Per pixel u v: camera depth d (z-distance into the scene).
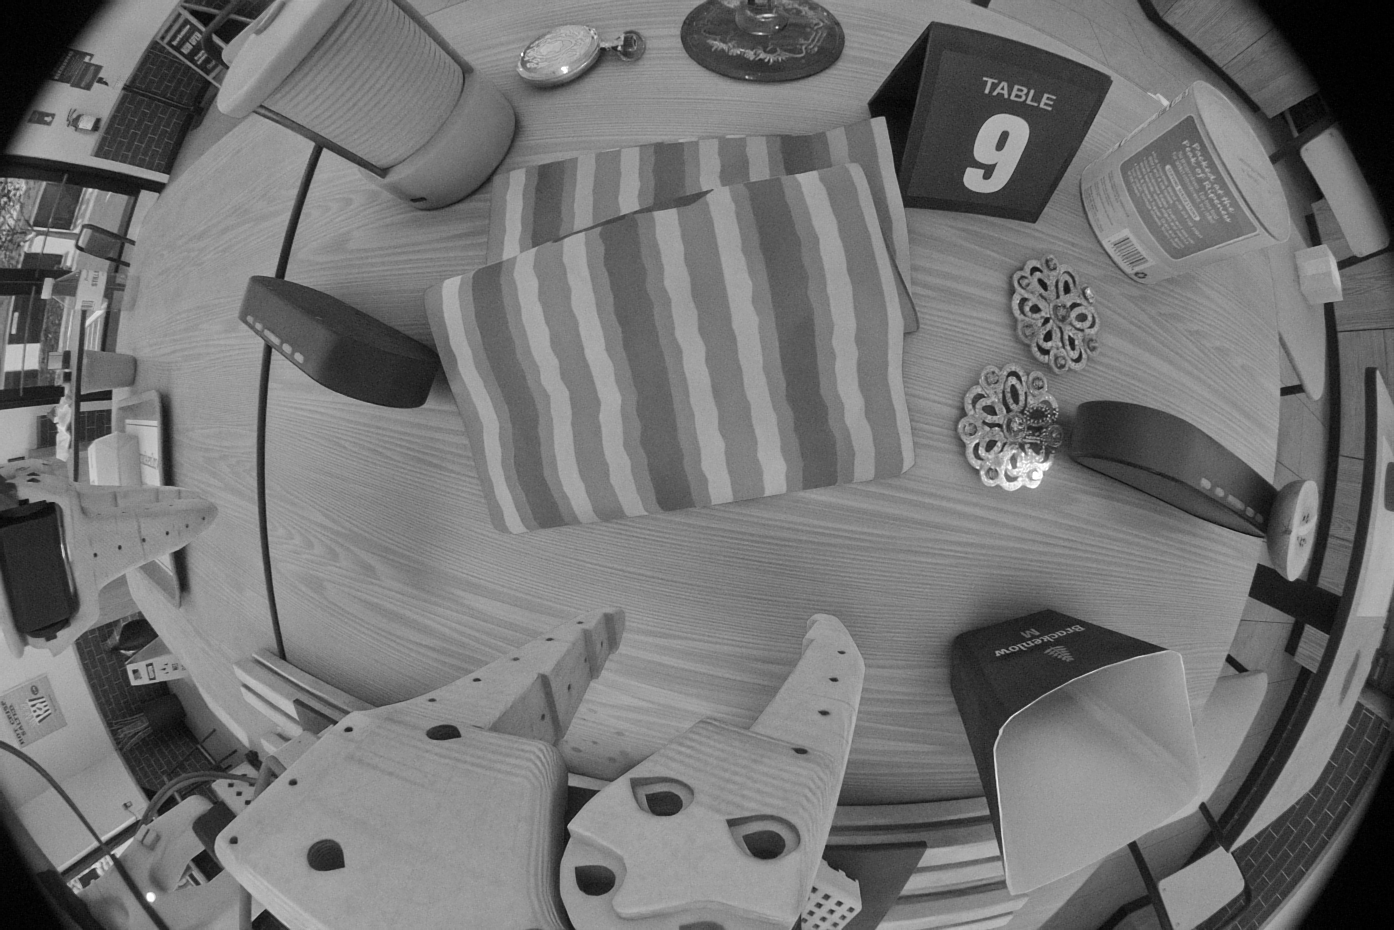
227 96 0.059
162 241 0.272
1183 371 0.139
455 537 0.221
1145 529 0.157
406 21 0.091
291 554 0.253
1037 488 0.168
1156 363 0.144
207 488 0.274
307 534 0.245
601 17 0.165
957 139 0.117
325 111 0.096
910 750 0.196
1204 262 0.089
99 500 0.063
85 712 0.988
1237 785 0.679
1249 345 0.118
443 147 0.150
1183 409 0.143
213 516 0.103
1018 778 0.124
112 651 1.330
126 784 1.054
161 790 0.078
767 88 0.161
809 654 0.080
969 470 0.174
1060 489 0.166
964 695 0.159
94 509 0.052
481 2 0.171
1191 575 0.151
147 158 0.987
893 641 0.190
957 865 0.163
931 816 0.185
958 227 0.158
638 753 0.221
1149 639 0.162
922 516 0.180
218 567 0.285
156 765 1.466
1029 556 0.173
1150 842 0.826
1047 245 0.150
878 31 0.143
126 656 1.618
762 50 0.151
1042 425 0.160
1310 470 0.514
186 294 0.259
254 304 0.149
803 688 0.069
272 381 0.236
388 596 0.237
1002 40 0.069
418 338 0.209
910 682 0.191
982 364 0.166
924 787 0.197
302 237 0.217
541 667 0.078
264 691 0.235
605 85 0.173
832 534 0.188
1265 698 0.639
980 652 0.159
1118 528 0.161
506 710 0.064
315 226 0.214
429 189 0.173
